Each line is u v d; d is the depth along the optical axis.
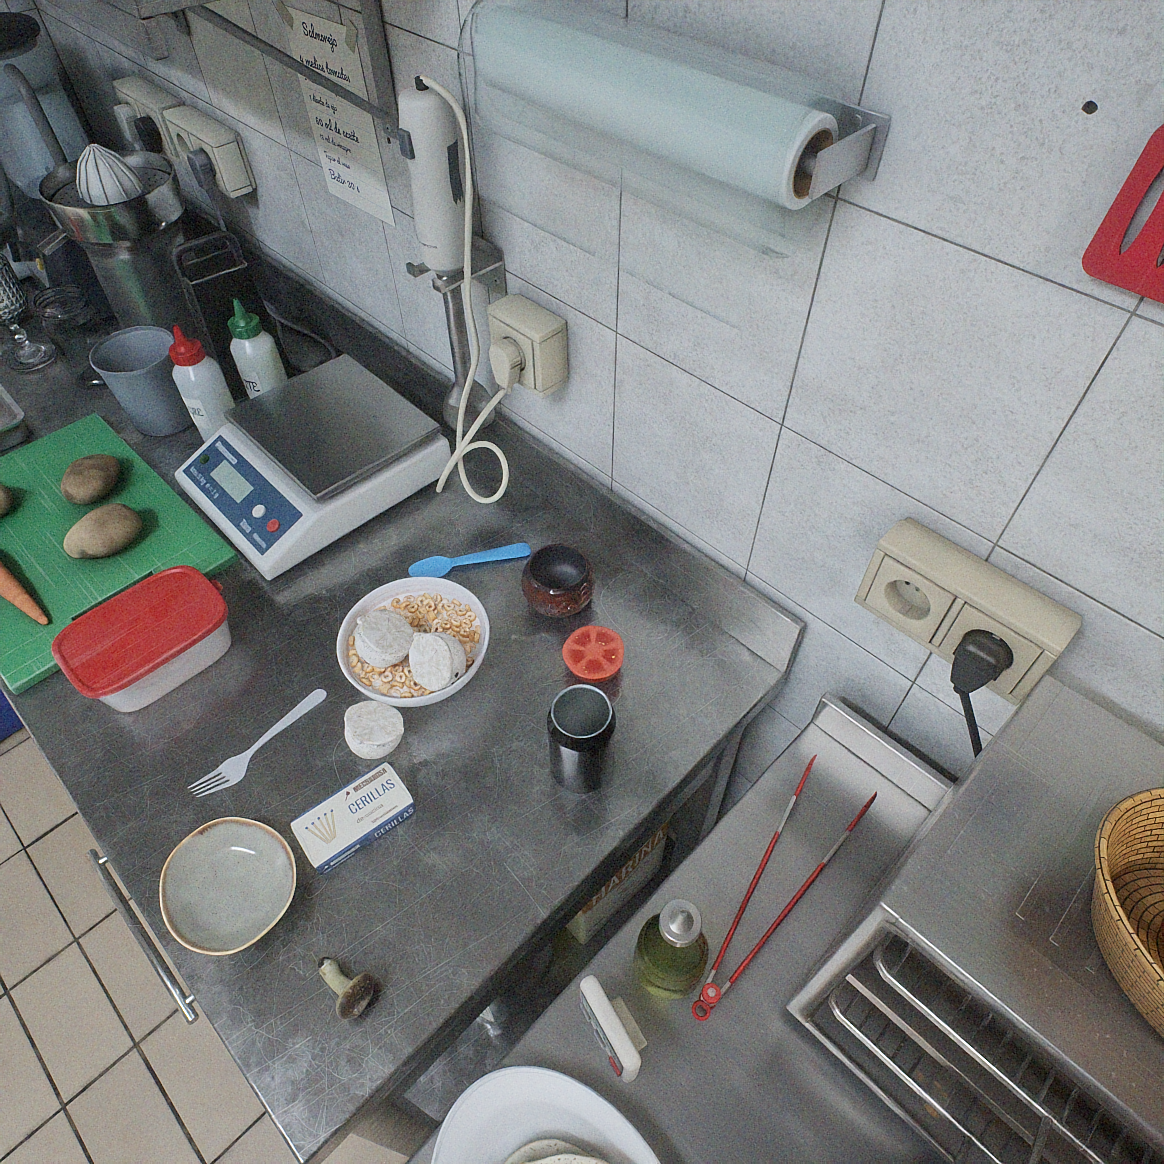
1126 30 0.399
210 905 0.741
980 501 0.611
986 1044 0.524
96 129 1.601
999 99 0.454
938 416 0.596
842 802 0.811
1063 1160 0.485
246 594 0.982
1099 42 0.409
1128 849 0.450
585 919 1.211
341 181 1.025
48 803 1.703
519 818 0.800
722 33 0.550
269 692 0.893
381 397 1.085
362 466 0.997
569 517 1.066
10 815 1.686
